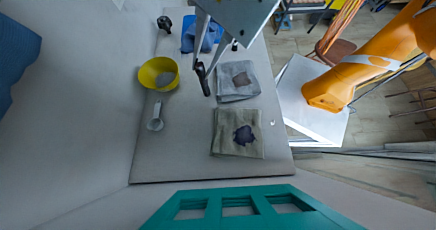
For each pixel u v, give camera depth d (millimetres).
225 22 125
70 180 162
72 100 169
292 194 148
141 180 258
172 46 397
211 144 284
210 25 383
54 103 151
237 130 289
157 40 408
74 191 166
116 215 143
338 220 94
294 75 531
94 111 197
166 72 339
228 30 131
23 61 116
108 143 219
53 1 154
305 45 1605
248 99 326
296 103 482
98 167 199
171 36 414
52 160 146
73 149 167
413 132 1183
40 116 138
